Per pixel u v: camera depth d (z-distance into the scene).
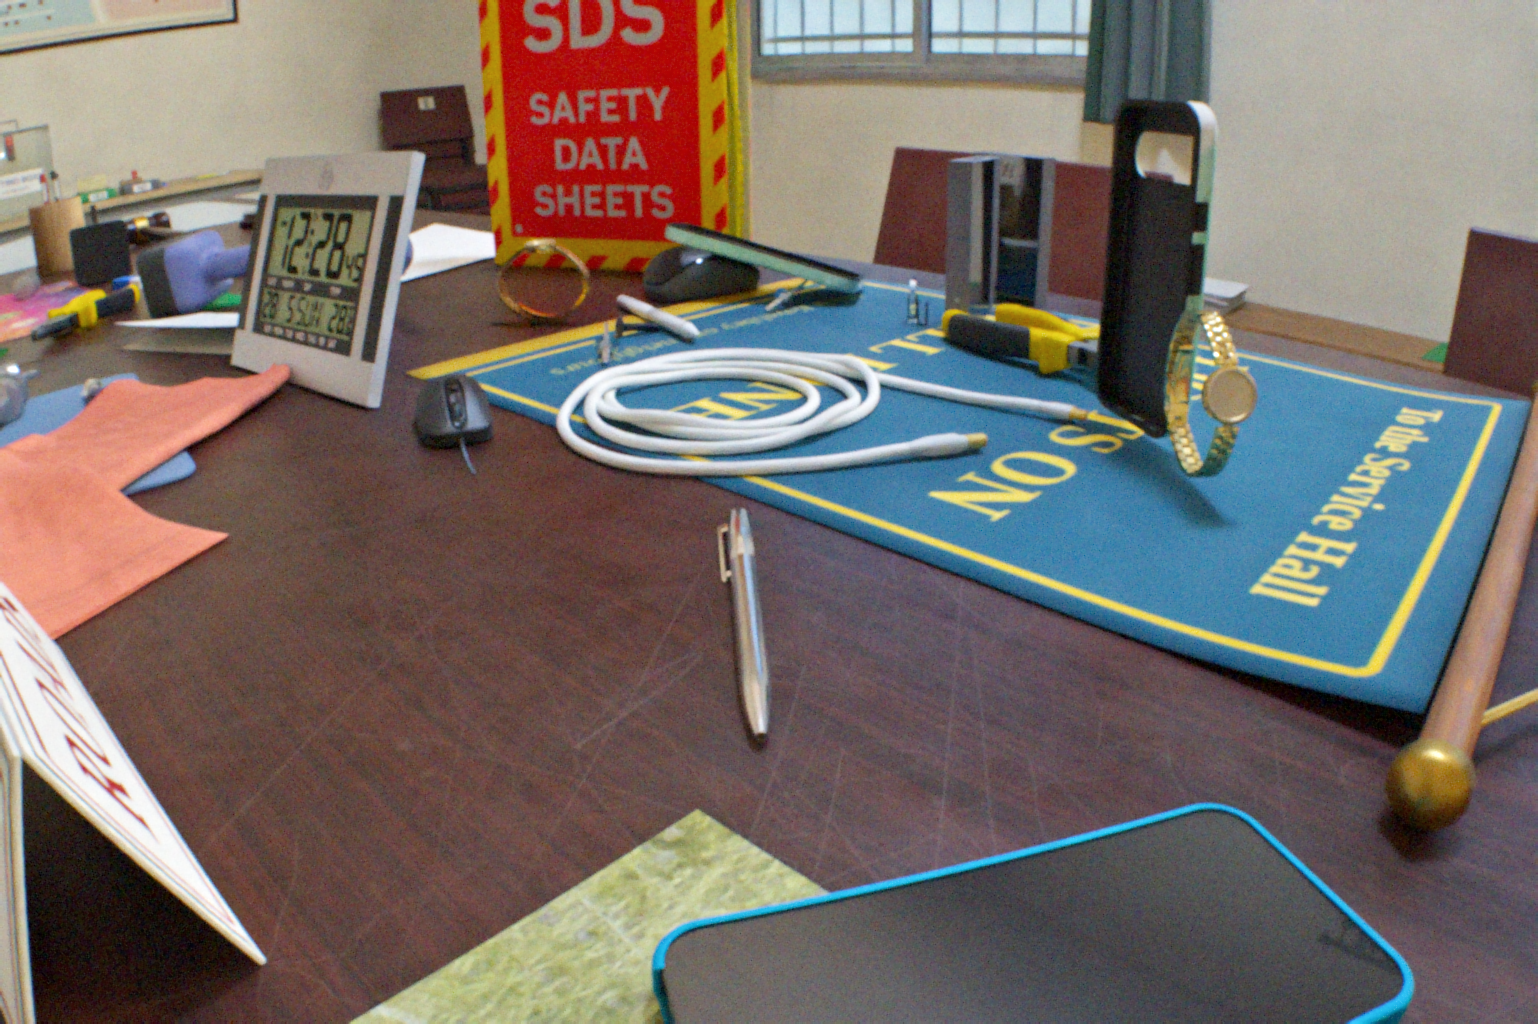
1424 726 0.245
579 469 0.467
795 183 3.322
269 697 0.296
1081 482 0.440
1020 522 0.403
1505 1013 0.171
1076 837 0.222
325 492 0.448
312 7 3.553
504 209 0.952
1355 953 0.182
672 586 0.361
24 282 1.029
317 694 0.298
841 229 3.253
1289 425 0.511
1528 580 0.347
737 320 0.728
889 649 0.320
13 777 0.148
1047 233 0.748
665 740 0.278
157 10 3.105
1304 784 0.249
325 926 0.211
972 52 2.833
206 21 3.252
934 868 0.230
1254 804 0.244
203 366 0.675
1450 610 0.307
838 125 3.122
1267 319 2.166
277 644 0.325
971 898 0.205
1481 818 0.228
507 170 0.934
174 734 0.276
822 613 0.342
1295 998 0.173
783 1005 0.178
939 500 0.425
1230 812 0.228
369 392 0.557
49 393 0.627
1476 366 0.795
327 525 0.414
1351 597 0.328
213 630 0.333
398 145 3.875
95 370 0.689
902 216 1.310
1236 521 0.399
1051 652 0.316
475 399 0.511
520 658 0.318
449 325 0.747
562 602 0.351
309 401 0.581
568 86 0.873
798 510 0.418
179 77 3.267
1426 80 1.911
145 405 0.570
